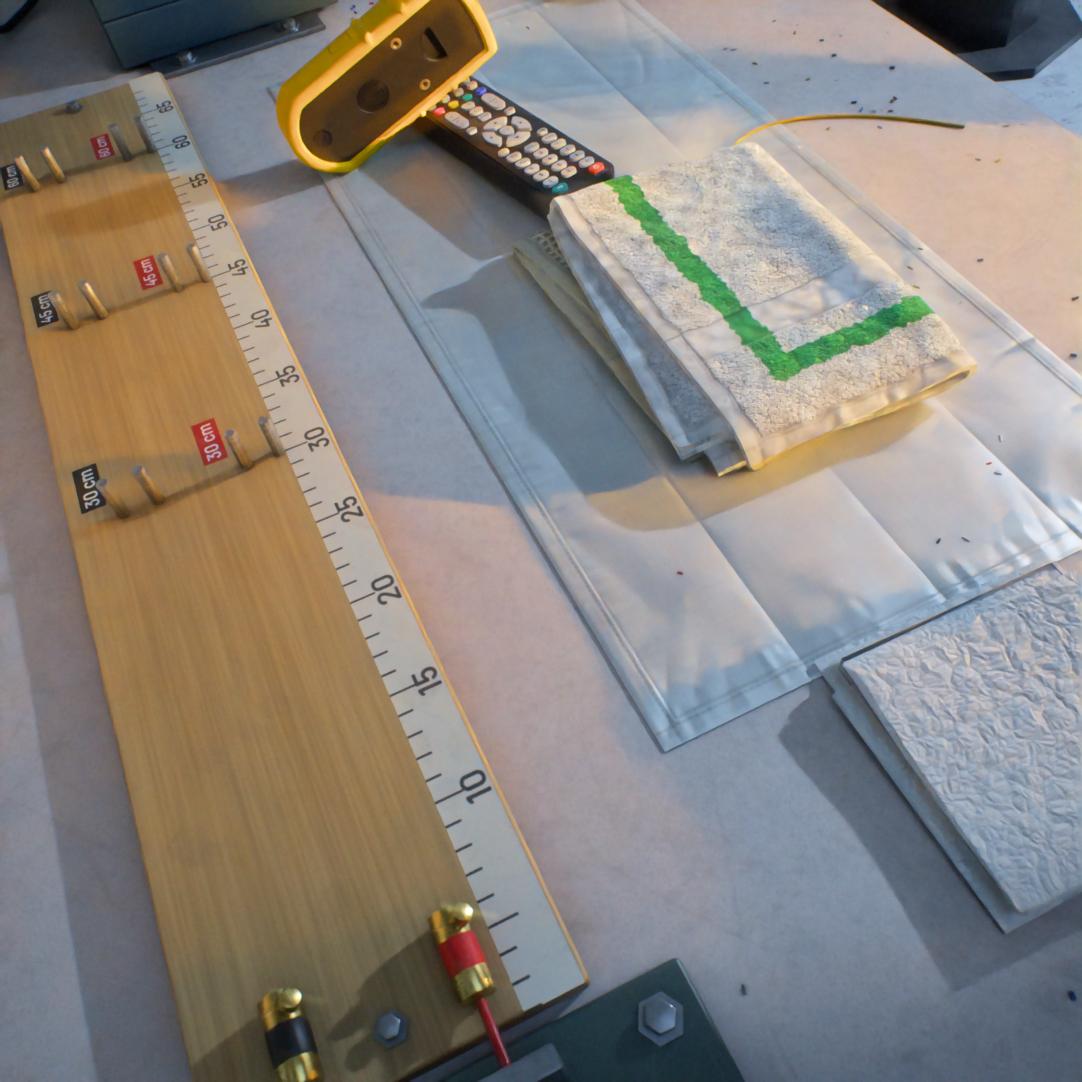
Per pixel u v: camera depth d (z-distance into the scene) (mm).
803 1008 321
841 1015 318
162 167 622
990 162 566
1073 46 880
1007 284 507
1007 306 497
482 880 342
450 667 407
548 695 395
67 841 378
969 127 587
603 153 606
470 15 573
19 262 578
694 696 388
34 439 508
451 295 542
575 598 420
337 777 370
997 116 591
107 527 453
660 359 467
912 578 410
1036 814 338
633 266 501
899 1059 310
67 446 486
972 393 465
